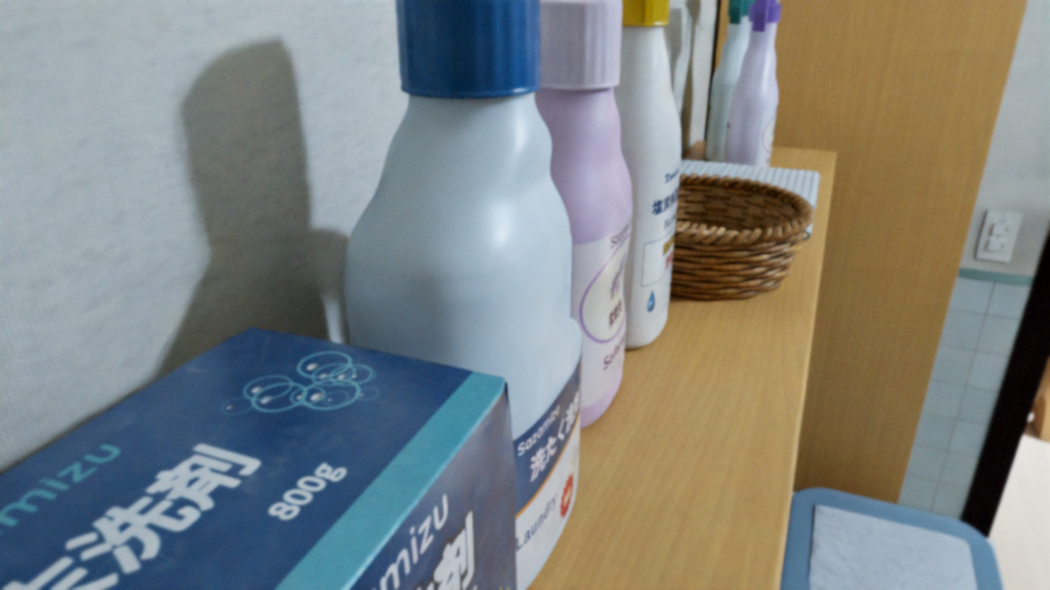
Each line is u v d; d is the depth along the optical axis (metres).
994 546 1.157
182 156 0.232
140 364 0.230
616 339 0.414
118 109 0.209
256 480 0.162
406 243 0.227
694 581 0.309
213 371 0.205
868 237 1.124
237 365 0.209
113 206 0.212
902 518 1.170
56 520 0.150
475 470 0.184
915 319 1.144
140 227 0.222
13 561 0.140
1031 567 2.338
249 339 0.224
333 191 0.306
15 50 0.181
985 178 1.645
